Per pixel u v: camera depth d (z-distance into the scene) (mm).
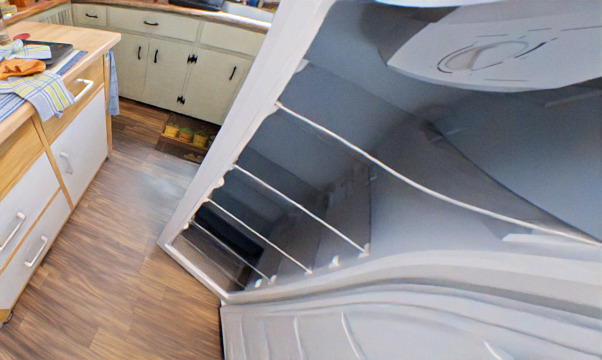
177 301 939
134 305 931
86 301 941
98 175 1444
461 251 208
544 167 209
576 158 204
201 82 1534
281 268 615
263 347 528
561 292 185
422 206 263
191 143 1642
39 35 894
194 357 776
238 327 691
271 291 598
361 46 384
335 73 463
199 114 1748
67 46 747
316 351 350
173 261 1069
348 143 271
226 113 1622
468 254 206
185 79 1590
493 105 268
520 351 186
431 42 184
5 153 542
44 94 555
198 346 805
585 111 221
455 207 231
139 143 1651
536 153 218
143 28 1432
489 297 196
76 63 693
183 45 1397
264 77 302
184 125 1785
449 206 236
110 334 848
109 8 1438
